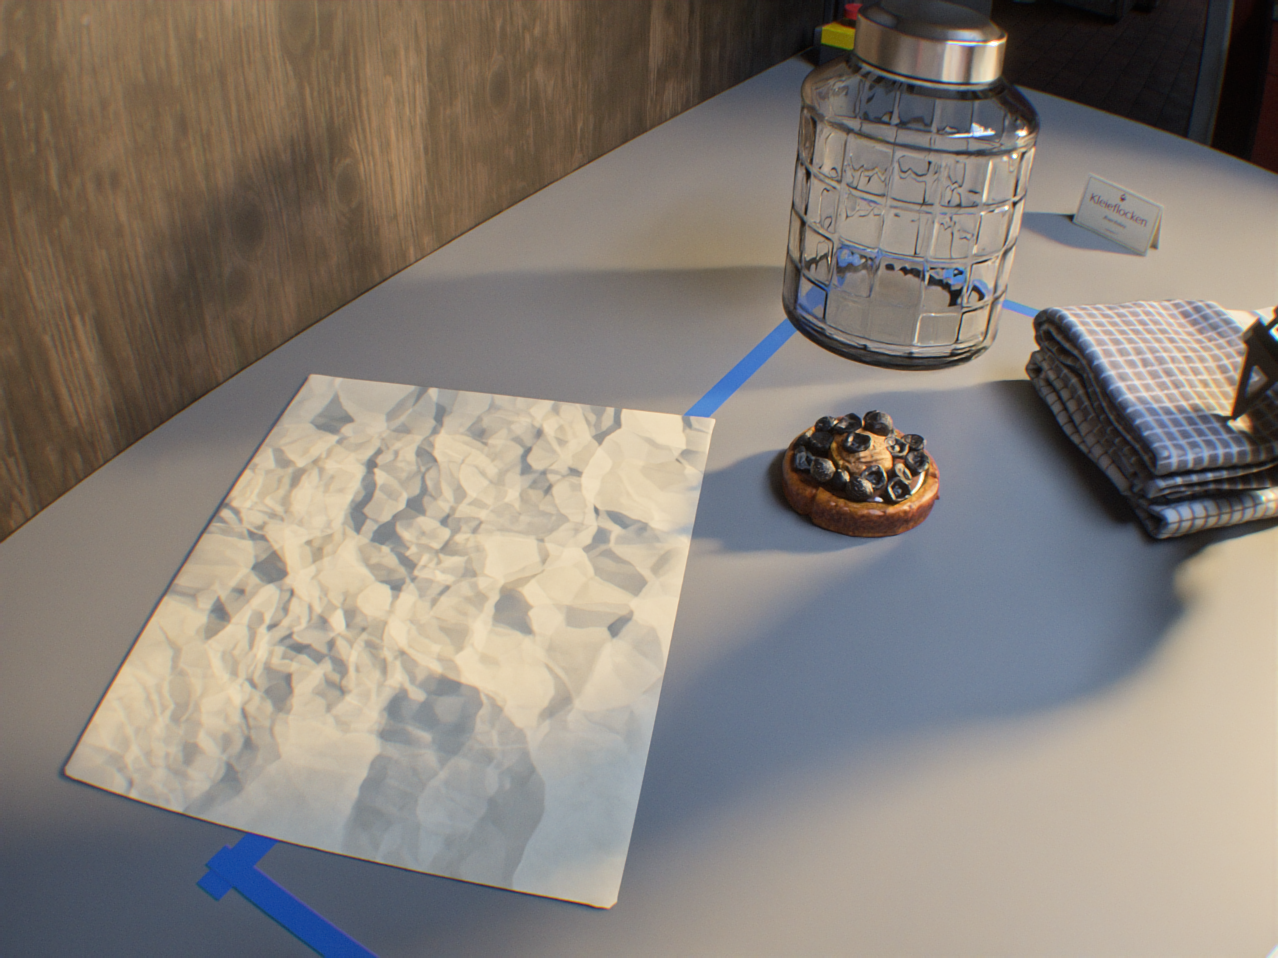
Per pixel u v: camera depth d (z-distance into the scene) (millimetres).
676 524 616
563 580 579
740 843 458
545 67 899
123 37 530
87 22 500
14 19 446
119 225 588
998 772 489
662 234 898
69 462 616
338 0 669
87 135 539
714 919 428
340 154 733
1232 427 611
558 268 847
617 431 682
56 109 510
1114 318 688
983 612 571
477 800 469
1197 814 465
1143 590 586
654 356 752
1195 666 540
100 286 592
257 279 710
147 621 541
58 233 548
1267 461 603
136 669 513
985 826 465
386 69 738
